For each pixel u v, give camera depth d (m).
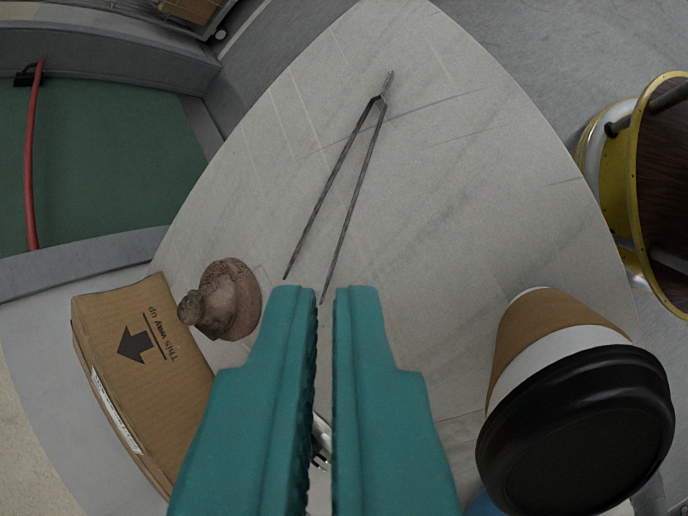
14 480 0.107
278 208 0.196
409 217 0.157
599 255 0.110
